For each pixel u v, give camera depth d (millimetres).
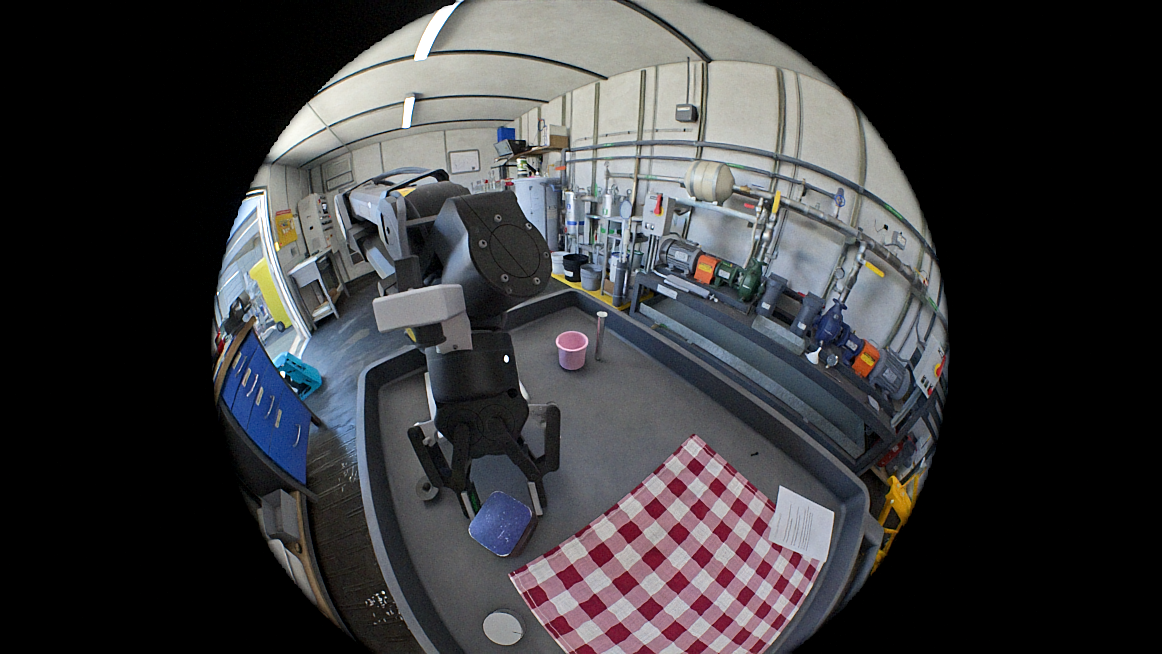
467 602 117
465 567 144
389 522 145
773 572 119
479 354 150
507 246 118
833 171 641
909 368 484
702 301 1341
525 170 2541
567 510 200
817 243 1002
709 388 308
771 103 673
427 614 86
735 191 1232
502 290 113
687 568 147
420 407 285
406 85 854
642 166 1821
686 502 201
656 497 209
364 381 257
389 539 127
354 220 216
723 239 1596
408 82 818
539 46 816
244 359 300
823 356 908
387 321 79
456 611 106
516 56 914
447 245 117
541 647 91
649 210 1307
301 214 1370
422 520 172
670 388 332
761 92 661
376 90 662
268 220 653
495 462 236
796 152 788
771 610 82
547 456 178
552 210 2737
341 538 491
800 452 207
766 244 1048
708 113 1089
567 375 349
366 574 416
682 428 277
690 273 1560
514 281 119
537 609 122
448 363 142
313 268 1508
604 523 189
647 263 1676
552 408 181
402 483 198
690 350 1550
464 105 1835
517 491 213
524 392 303
